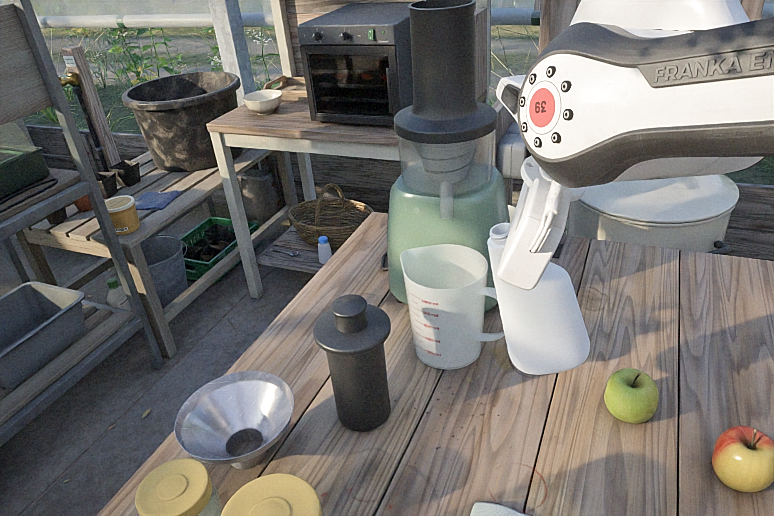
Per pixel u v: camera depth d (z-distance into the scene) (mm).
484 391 790
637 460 677
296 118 2142
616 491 645
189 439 687
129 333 2066
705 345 832
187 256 2856
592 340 860
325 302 997
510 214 1133
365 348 662
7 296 2012
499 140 1144
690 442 693
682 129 288
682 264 1008
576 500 640
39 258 2311
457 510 641
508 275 516
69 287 2461
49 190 1741
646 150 310
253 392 750
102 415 2044
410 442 727
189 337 2384
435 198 844
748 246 2403
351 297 690
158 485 566
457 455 704
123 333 2041
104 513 674
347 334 678
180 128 2413
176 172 2539
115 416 2034
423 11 743
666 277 979
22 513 1728
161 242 2625
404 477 683
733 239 2412
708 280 963
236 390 751
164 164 2535
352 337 674
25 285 2064
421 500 655
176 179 2471
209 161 2531
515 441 714
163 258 2657
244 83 2880
